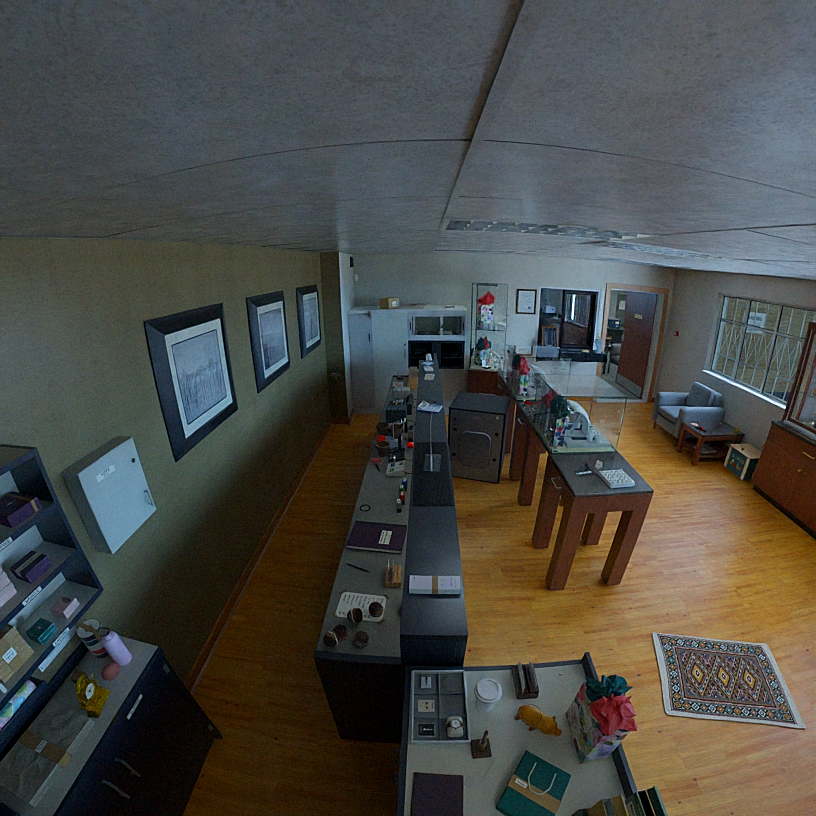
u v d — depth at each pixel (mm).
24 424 966
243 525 2686
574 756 841
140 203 847
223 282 2366
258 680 1867
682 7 195
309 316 4296
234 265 2499
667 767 1251
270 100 409
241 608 2389
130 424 1530
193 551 1996
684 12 200
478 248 4247
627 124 451
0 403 874
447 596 1325
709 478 3749
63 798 628
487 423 3771
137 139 448
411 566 1485
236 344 2614
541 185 929
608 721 748
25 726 767
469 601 2497
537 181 889
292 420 3871
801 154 393
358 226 1991
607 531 3103
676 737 1378
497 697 973
